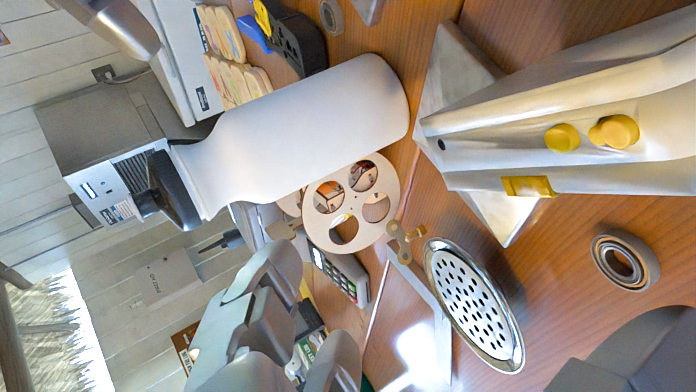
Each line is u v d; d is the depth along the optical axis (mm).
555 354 355
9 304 4365
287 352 174
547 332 351
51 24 2915
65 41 3028
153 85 3323
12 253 4130
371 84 365
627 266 258
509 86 178
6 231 3854
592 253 265
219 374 141
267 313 174
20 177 3606
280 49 521
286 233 457
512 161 163
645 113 115
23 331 4558
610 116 126
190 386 149
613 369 120
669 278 240
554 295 324
